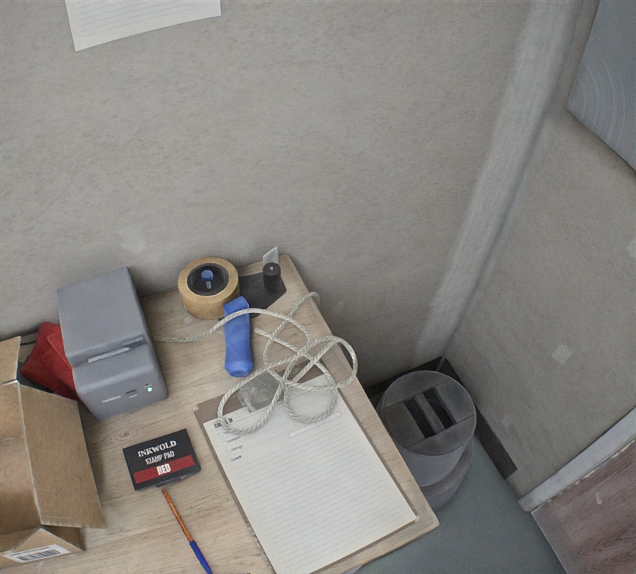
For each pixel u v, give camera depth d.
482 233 1.276
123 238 0.792
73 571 0.590
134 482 0.681
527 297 1.278
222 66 0.645
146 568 0.612
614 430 1.059
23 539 0.431
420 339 1.593
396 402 1.339
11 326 0.805
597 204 0.963
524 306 1.300
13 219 0.658
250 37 0.628
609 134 0.763
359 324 1.345
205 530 0.659
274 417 0.779
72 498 0.568
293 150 0.816
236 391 0.804
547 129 1.028
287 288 0.945
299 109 0.758
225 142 0.746
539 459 1.398
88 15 0.501
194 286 0.891
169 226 0.820
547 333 1.239
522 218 1.208
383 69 0.763
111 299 0.744
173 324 0.878
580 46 0.851
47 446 0.590
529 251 1.220
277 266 0.903
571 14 0.813
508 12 0.760
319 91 0.747
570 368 1.184
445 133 0.937
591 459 1.159
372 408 0.804
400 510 0.695
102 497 0.671
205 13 0.571
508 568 1.397
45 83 0.539
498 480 1.599
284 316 0.886
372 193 0.980
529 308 1.283
